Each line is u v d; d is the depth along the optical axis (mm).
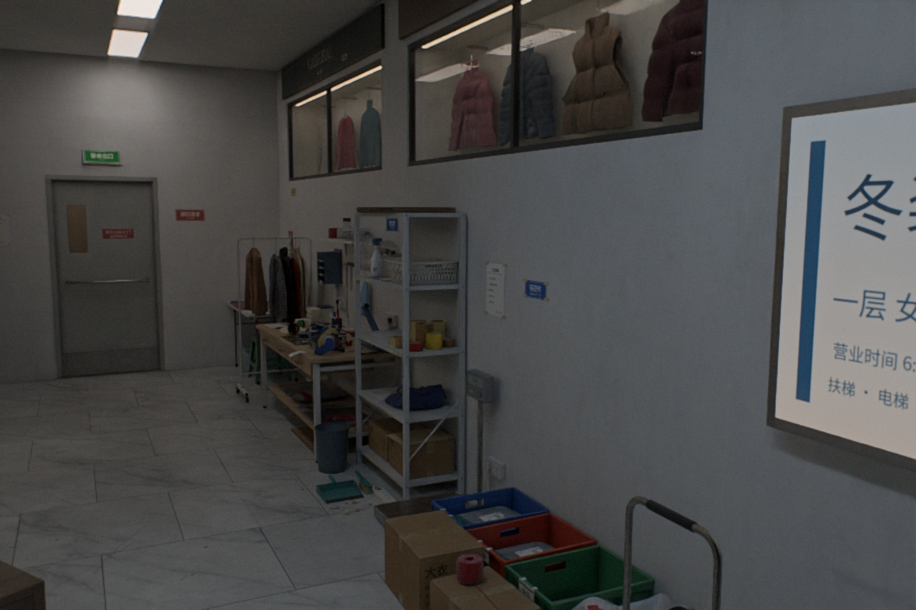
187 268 8596
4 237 7803
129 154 8217
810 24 2490
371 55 6047
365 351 5654
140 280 8380
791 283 2515
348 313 6601
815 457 2551
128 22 6518
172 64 8304
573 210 3711
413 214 4567
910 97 2136
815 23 2473
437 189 5077
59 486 5013
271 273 7515
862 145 2269
